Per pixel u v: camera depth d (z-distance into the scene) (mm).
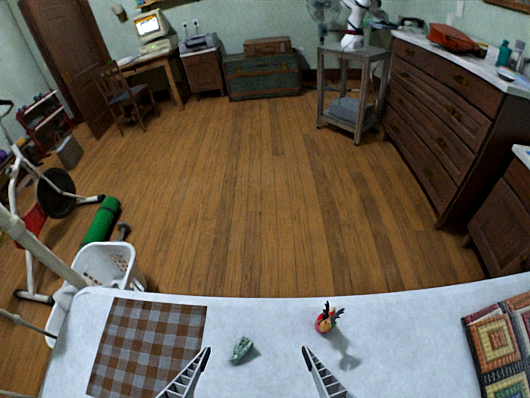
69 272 558
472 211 861
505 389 169
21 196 2410
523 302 237
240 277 1161
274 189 1512
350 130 1612
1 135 2358
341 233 1192
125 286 948
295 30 2275
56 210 1569
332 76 2641
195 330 418
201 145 2066
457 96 679
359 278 1009
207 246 1328
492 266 658
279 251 1210
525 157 440
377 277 985
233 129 2148
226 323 418
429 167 1019
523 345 192
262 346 377
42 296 1256
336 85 2522
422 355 286
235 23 2314
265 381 338
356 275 1022
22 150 2535
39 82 2850
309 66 2607
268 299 440
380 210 1224
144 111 3096
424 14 1061
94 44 2508
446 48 648
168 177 1846
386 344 321
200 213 1508
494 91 460
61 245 1609
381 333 335
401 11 1326
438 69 752
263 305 428
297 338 372
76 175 2302
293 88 2367
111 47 2616
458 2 685
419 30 1045
